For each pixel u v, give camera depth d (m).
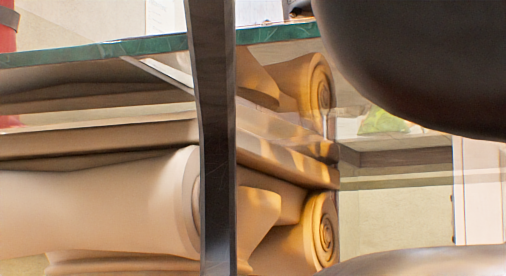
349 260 0.709
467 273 0.640
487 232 2.936
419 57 0.557
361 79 0.570
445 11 0.554
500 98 0.558
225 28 0.796
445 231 6.214
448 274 0.641
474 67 0.555
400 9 0.556
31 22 3.816
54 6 3.937
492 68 0.555
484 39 0.554
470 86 0.557
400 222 6.291
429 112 0.567
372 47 0.560
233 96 0.975
